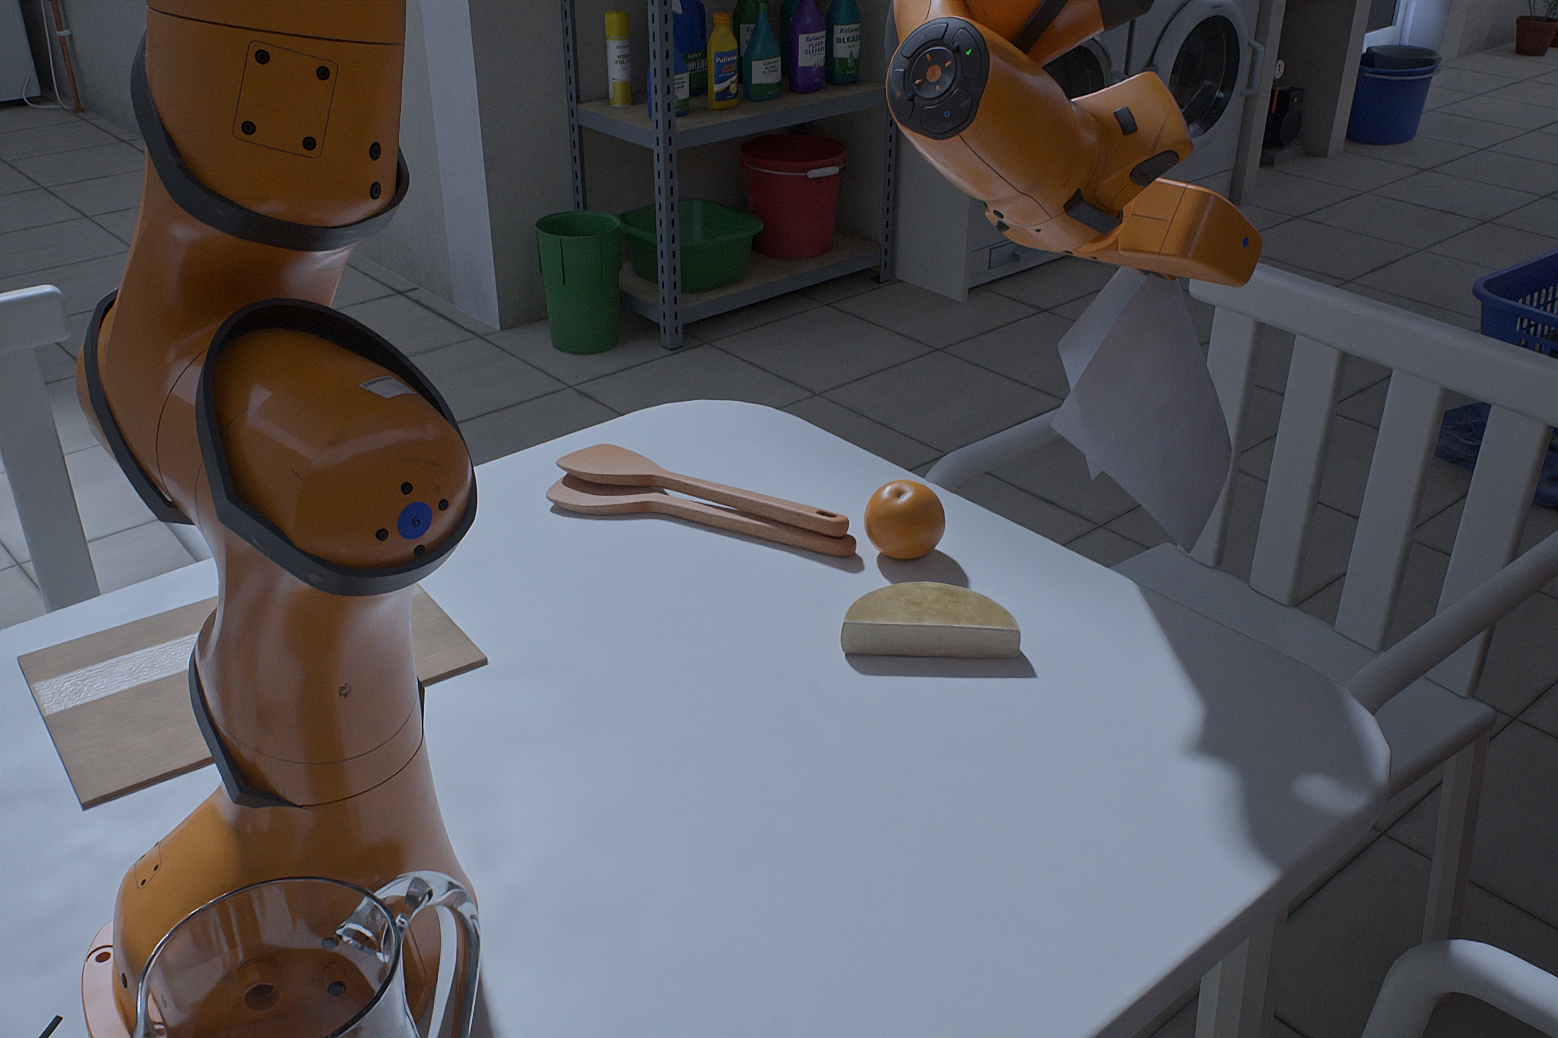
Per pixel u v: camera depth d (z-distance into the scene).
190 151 0.625
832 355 3.500
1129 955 0.867
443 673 1.109
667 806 0.982
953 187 3.704
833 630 1.169
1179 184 0.972
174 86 0.620
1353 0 4.801
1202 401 1.173
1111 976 0.853
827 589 1.223
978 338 3.598
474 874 0.924
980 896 0.909
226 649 0.717
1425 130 5.380
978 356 3.499
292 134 0.624
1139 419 1.130
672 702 1.084
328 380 0.648
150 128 0.634
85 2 5.176
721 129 3.369
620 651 1.142
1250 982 1.142
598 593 1.216
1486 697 2.305
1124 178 0.936
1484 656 1.553
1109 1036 0.824
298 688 0.729
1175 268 1.016
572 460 1.375
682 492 1.337
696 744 1.041
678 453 1.443
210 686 0.748
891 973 0.854
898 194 3.860
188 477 0.666
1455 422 3.126
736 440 1.469
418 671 1.110
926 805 0.984
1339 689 1.102
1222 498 1.764
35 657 1.124
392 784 0.792
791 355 3.499
